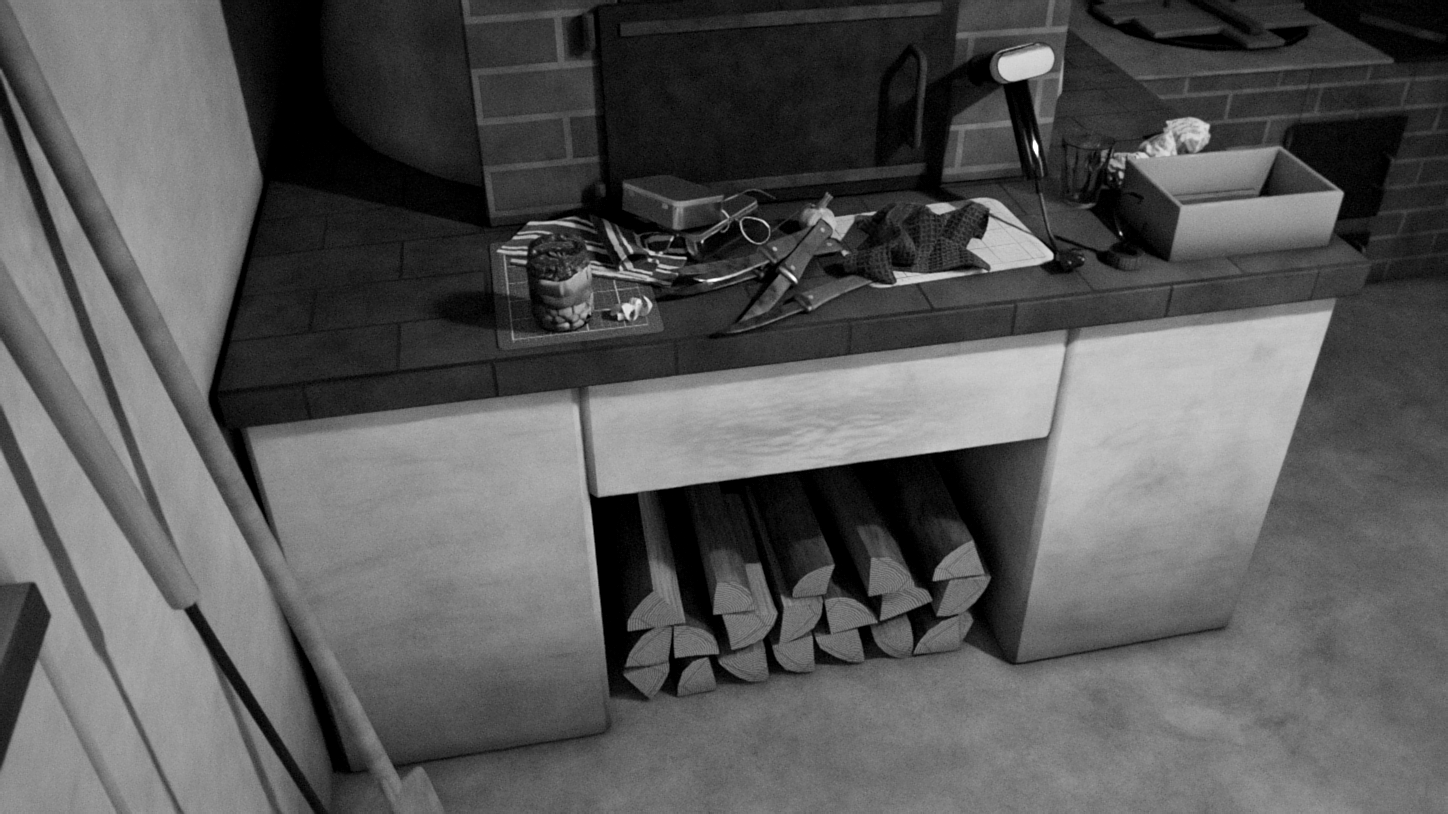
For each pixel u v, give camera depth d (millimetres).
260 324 1636
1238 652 2205
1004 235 1829
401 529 1716
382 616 1803
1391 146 3029
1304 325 1845
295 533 1682
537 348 1583
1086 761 2010
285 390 1519
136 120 1346
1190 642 2226
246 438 1584
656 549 2081
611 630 2262
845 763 2012
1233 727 2064
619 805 1947
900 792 1964
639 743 2048
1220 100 2862
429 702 1929
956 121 1914
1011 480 2062
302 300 1688
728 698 2127
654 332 1612
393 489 1673
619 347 1589
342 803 1948
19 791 856
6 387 925
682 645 2053
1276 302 1773
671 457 1740
